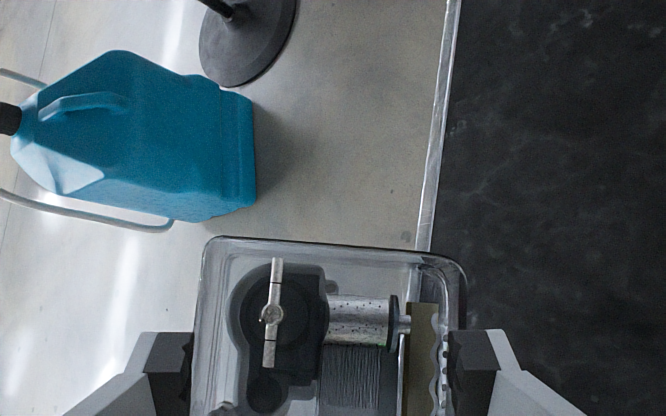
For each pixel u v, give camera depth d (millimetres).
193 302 2022
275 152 1911
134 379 133
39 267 2765
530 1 489
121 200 1754
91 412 123
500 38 500
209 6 1993
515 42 491
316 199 1760
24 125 1605
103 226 2482
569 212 436
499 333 147
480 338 146
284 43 1984
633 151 416
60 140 1577
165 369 136
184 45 2365
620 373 394
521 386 130
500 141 482
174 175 1669
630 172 415
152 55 2503
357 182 1674
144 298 2202
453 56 527
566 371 416
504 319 451
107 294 2363
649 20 427
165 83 1688
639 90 422
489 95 496
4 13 3709
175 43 2409
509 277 455
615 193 418
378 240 1590
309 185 1788
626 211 412
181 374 137
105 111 1587
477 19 518
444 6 1603
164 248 2185
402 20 1686
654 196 402
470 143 499
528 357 434
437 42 1595
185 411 143
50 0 3296
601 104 437
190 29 2360
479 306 466
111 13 2810
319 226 1732
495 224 471
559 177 446
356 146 1702
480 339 145
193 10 2373
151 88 1636
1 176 3245
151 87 1637
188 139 1713
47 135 1586
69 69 2976
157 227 1926
